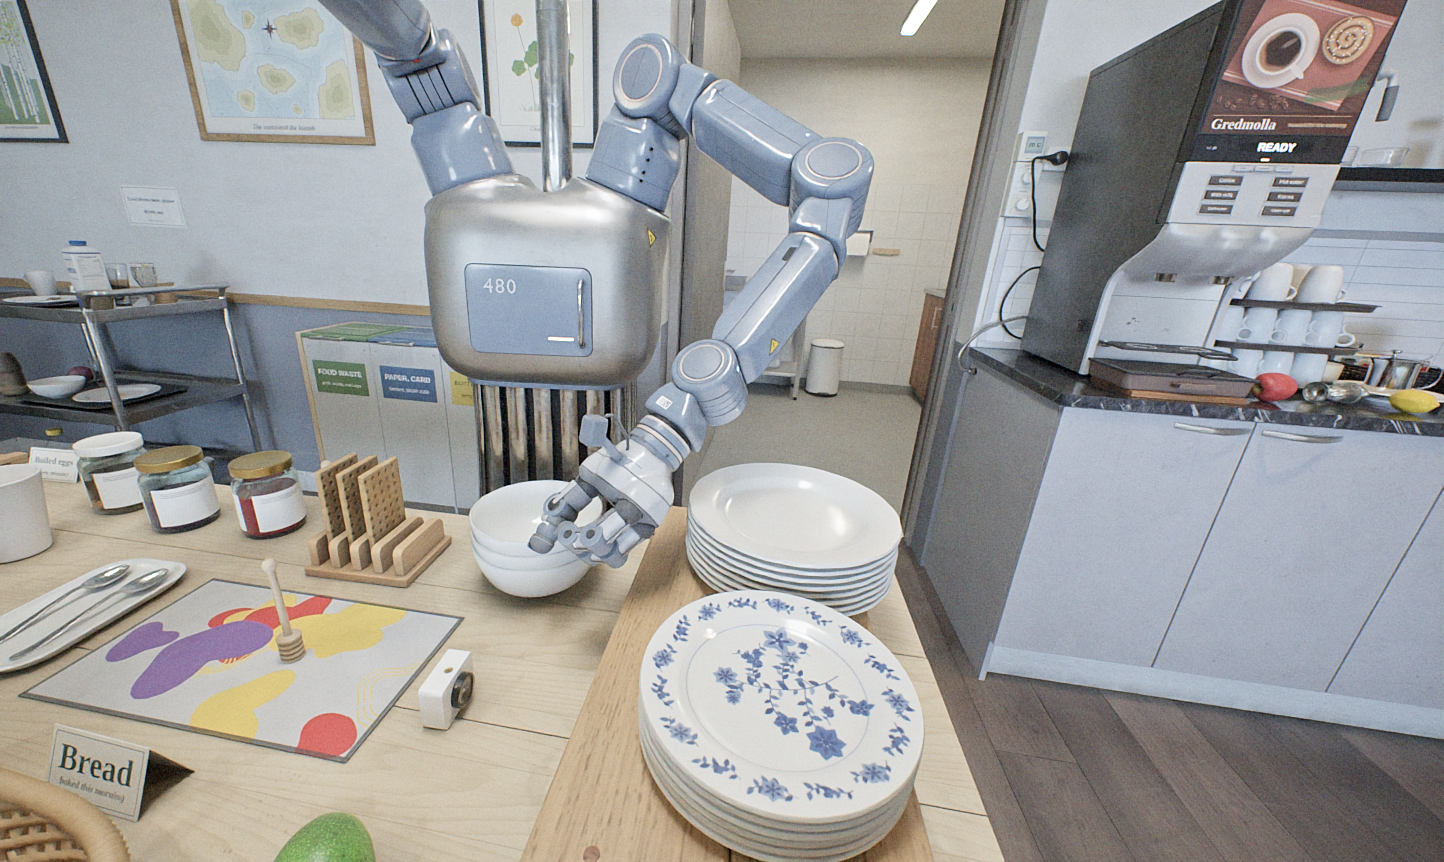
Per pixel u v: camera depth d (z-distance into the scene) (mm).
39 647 498
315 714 447
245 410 2368
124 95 1988
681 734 318
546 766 414
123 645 510
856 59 3826
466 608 584
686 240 2046
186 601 573
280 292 2148
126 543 673
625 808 325
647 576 550
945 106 3829
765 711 348
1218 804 1207
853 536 525
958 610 1712
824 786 292
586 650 532
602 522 467
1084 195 1433
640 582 540
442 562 663
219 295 2099
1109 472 1265
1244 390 1182
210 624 542
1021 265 1674
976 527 1637
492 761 416
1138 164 1231
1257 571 1283
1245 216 1098
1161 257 1166
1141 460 1244
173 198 2088
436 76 753
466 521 759
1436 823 1187
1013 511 1421
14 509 612
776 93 3976
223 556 655
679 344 2224
